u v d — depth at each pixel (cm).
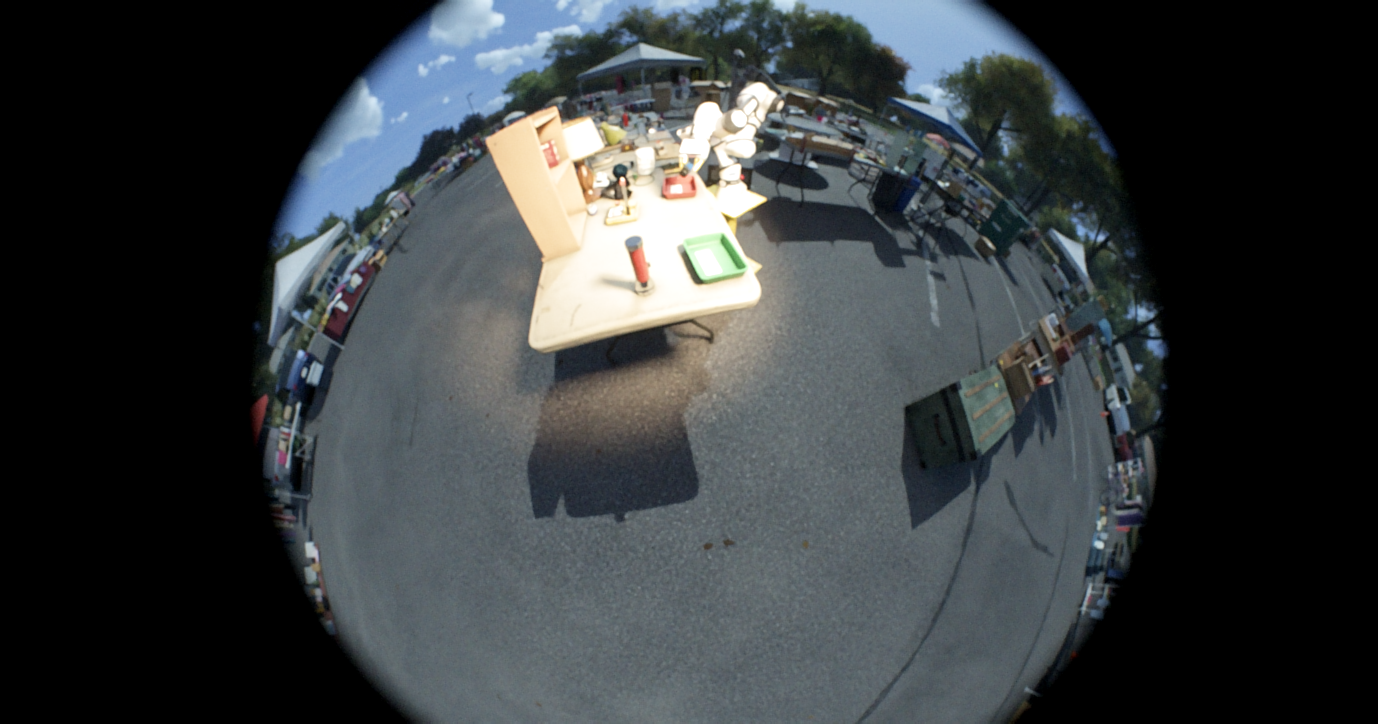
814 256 187.3
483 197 286.2
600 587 90.6
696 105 459.7
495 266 182.5
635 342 147.7
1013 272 285.3
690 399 134.6
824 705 49.1
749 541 105.6
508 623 67.3
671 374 140.1
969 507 103.2
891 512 108.8
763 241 191.1
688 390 136.6
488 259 188.9
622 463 119.4
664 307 68.2
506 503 103.2
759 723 45.7
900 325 163.2
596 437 124.0
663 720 46.7
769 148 320.6
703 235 76.4
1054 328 96.0
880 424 130.9
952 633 56.9
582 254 78.2
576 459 118.4
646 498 113.0
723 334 151.6
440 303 165.8
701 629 83.7
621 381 137.4
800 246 191.7
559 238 71.0
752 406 134.1
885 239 214.9
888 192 226.2
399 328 153.7
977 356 158.1
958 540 93.9
